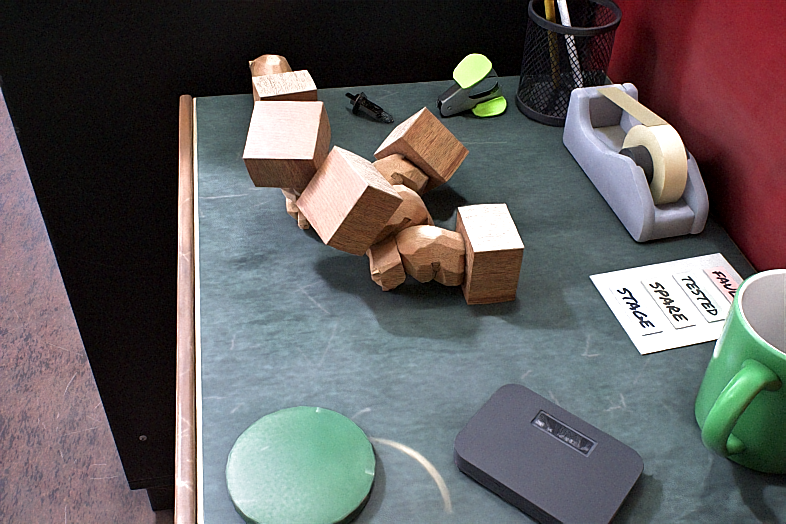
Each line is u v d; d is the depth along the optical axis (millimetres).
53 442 1395
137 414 1133
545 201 680
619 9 732
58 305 1638
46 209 890
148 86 818
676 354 556
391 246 566
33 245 1771
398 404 517
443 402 519
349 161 548
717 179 671
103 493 1325
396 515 458
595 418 513
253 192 677
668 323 576
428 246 560
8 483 1334
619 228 656
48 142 838
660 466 488
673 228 641
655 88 757
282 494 454
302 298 585
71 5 752
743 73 622
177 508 458
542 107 786
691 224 643
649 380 538
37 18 754
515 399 502
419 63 858
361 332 562
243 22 793
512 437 481
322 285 596
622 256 631
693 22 683
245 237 634
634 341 562
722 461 492
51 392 1475
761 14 594
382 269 564
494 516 460
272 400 516
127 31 778
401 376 534
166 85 821
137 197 902
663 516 463
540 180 702
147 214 919
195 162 710
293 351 547
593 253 632
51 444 1392
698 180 638
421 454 489
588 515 444
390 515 458
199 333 560
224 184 684
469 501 466
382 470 480
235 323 565
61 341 1567
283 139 566
